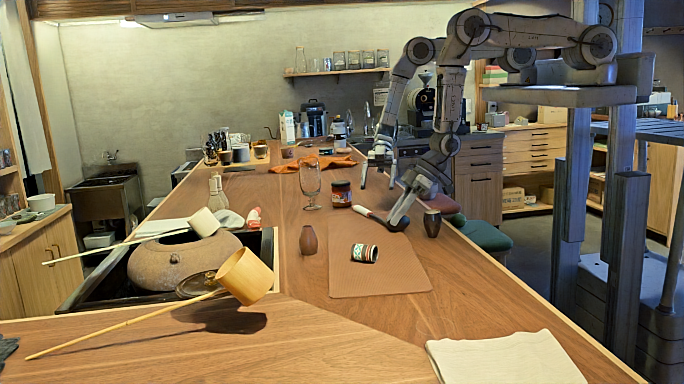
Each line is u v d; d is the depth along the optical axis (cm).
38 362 74.7
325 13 401.0
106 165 398.8
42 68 343.5
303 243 113.2
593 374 63.3
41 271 252.7
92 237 380.2
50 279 261.5
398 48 415.9
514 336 71.5
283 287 97.3
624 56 122.2
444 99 118.9
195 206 169.0
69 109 383.4
